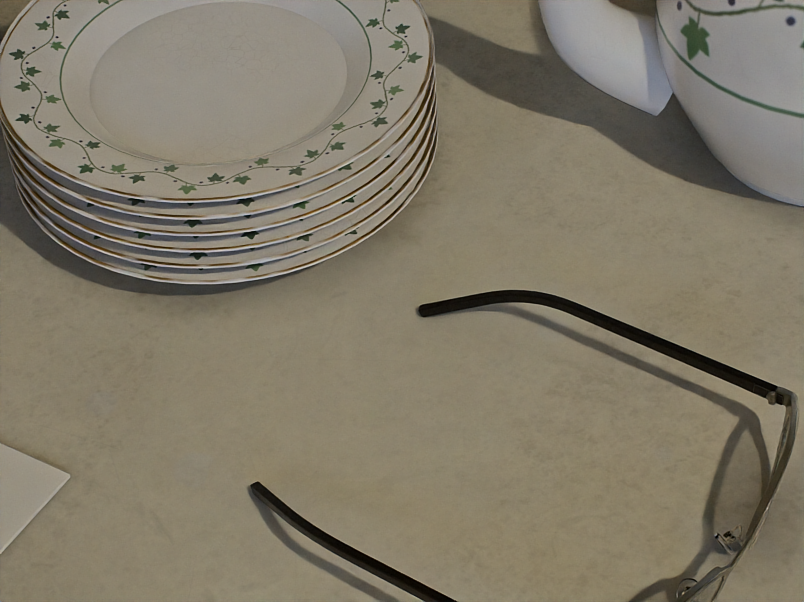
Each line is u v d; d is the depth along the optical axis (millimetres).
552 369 683
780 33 668
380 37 735
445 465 653
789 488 641
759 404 667
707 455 652
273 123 715
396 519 638
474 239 732
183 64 742
